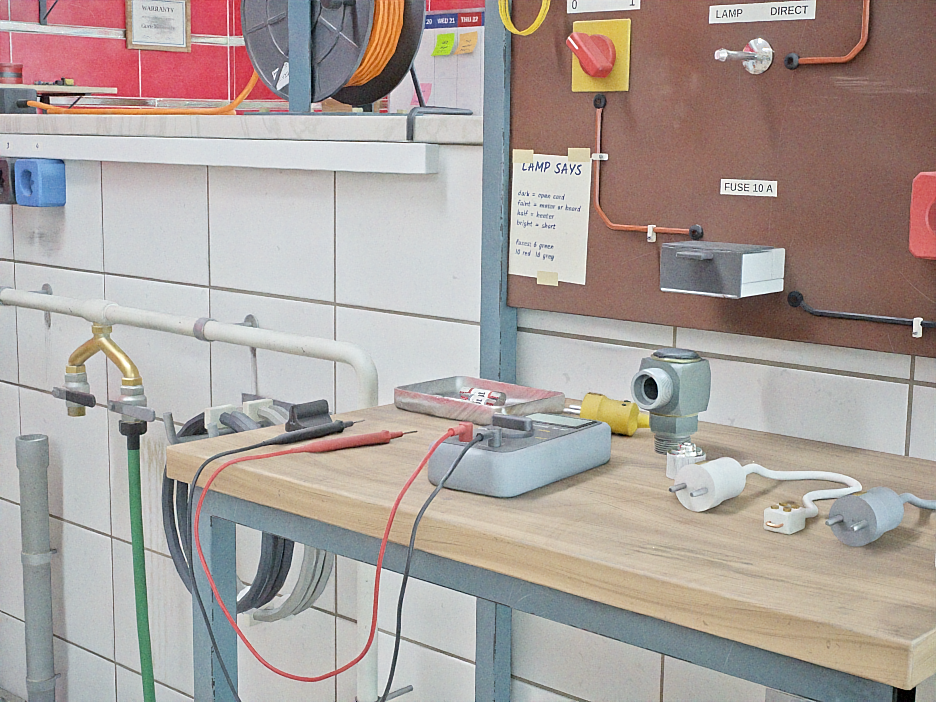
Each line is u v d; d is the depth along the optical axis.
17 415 2.311
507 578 1.027
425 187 1.638
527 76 1.479
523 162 1.495
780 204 1.296
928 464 1.235
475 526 1.025
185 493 1.855
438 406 1.403
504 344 1.539
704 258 1.249
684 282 1.283
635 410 1.324
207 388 1.961
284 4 1.828
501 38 1.485
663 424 1.250
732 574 0.921
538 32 1.463
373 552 1.121
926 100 1.193
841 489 1.117
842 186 1.253
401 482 1.149
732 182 1.327
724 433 1.352
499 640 1.592
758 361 1.367
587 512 1.066
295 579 1.875
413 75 1.848
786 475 1.167
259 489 1.185
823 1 1.246
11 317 2.291
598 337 1.494
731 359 1.387
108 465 2.149
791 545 0.987
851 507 0.984
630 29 1.386
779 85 1.284
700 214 1.355
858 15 1.226
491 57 1.497
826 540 1.000
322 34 1.786
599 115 1.418
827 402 1.321
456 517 1.048
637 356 1.462
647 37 1.374
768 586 0.897
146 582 2.113
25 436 2.219
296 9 1.799
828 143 1.258
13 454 2.333
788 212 1.292
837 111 1.249
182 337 1.986
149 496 2.082
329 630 1.840
